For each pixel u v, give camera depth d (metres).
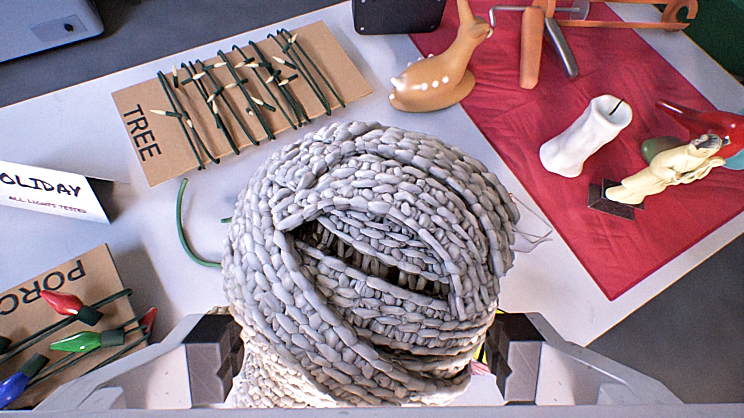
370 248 0.080
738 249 1.328
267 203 0.087
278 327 0.080
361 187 0.084
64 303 0.345
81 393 0.074
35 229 0.422
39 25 1.298
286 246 0.080
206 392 0.096
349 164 0.086
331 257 0.081
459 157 0.110
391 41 0.585
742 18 1.020
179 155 0.446
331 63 0.523
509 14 0.632
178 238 0.432
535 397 0.099
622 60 0.610
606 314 0.438
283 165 0.091
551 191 0.498
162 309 0.399
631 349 1.154
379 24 0.568
